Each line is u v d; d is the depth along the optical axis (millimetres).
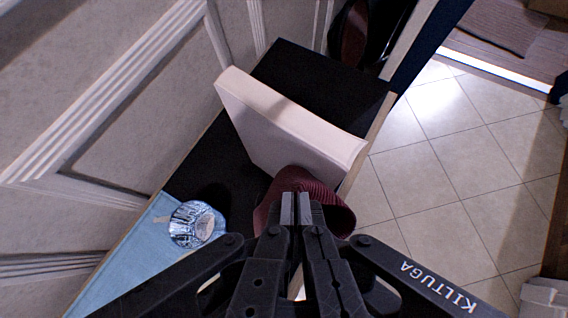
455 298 63
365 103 386
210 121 408
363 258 80
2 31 161
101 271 310
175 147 388
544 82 1249
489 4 1454
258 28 431
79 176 262
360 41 968
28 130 205
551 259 953
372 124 393
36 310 298
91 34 212
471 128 1172
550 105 1199
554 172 1077
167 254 314
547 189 1052
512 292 918
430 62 1324
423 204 1050
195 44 319
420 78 1289
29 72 187
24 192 225
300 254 106
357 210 1052
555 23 1388
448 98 1237
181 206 267
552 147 1120
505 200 1042
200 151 367
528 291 892
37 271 268
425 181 1086
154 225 329
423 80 1283
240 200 337
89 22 206
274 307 57
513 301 907
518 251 968
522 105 1205
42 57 190
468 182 1077
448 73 1293
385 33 1137
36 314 301
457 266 958
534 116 1181
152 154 348
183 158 385
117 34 231
